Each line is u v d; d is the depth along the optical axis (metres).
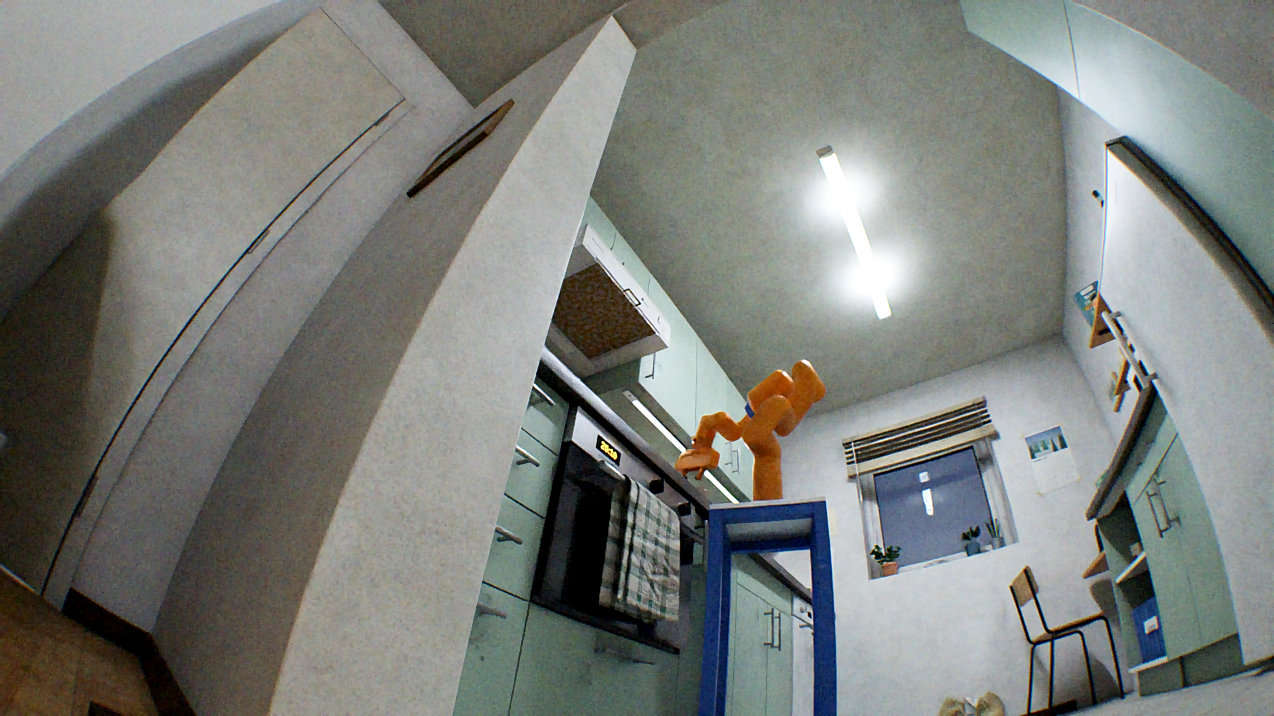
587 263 1.757
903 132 1.977
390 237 1.082
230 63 0.481
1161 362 0.758
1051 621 1.775
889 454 3.273
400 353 0.443
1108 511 1.372
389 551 0.357
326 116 1.409
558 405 1.127
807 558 3.017
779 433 1.594
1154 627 0.863
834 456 3.368
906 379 3.250
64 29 0.151
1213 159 0.399
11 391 0.485
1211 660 0.474
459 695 0.656
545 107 0.834
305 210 1.276
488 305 0.554
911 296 2.699
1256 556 0.333
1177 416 0.702
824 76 1.867
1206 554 0.572
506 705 0.718
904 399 3.270
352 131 1.499
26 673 0.176
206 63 0.379
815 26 1.705
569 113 0.903
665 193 2.459
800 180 2.285
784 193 2.355
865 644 2.421
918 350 3.021
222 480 0.807
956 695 1.888
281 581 0.364
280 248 1.198
